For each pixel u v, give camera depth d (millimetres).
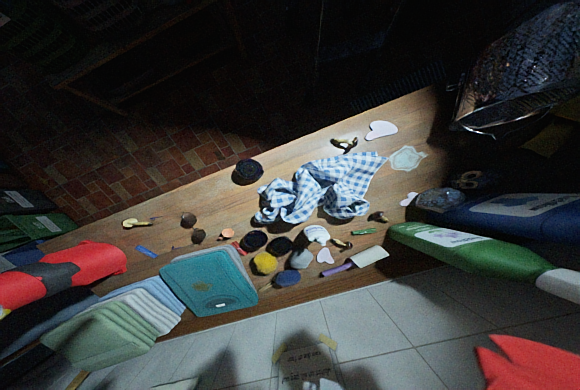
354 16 930
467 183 311
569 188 362
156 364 386
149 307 392
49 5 622
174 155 1190
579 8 178
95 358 343
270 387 253
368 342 266
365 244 415
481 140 334
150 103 1085
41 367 579
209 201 385
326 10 587
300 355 283
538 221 209
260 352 319
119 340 326
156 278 438
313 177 345
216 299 413
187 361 362
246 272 445
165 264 445
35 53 653
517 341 87
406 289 341
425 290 322
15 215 1177
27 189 1236
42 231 1176
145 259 440
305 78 1028
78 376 353
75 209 1339
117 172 1236
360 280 408
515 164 352
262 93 1058
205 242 421
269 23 945
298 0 765
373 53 807
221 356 342
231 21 772
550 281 164
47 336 328
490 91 233
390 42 965
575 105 277
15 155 1208
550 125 311
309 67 1010
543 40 195
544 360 77
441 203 305
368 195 374
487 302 261
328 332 309
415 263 397
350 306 349
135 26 686
